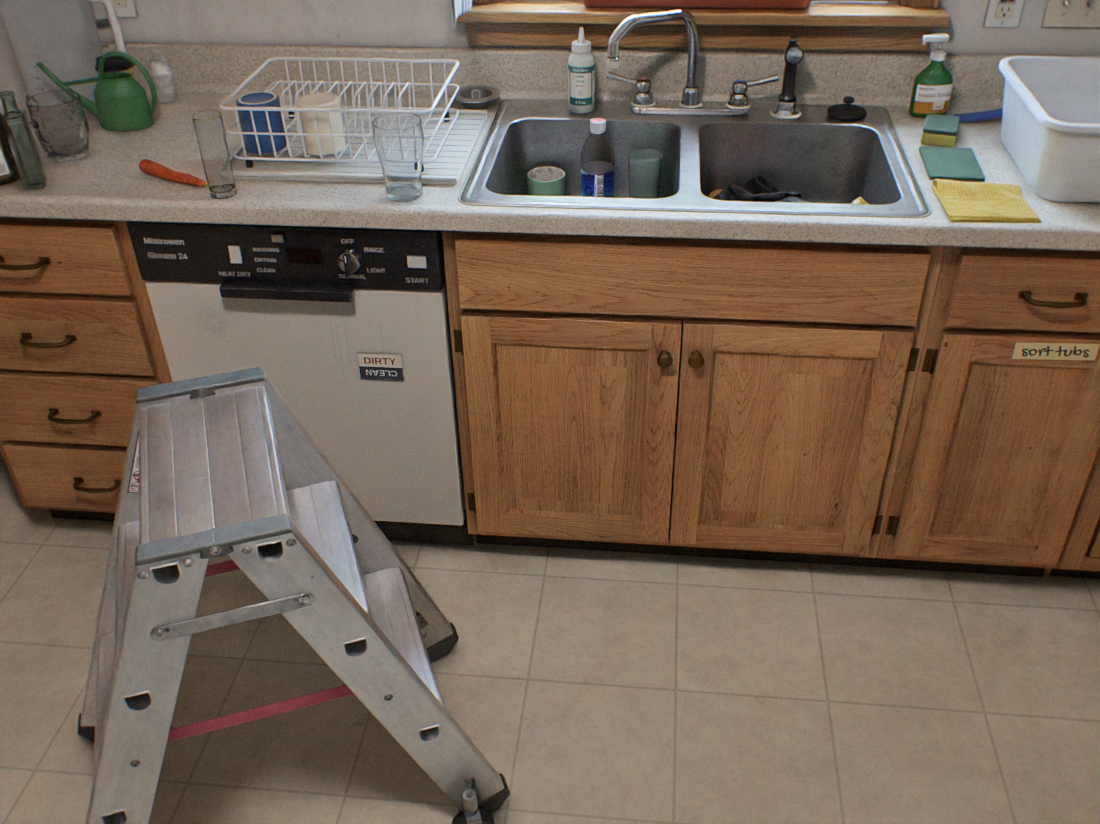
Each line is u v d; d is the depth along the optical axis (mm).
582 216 1862
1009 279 1872
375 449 2261
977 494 2157
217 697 2157
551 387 2114
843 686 2151
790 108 2226
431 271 1985
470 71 2354
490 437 2204
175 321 2121
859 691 2140
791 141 2224
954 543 2238
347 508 1927
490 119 2262
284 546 1432
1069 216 1824
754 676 2176
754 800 1940
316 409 2215
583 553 2484
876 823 1898
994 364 1983
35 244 2046
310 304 2063
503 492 2295
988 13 2183
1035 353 1952
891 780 1970
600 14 2209
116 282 2077
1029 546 2221
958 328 1961
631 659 2219
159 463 1565
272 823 1920
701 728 2073
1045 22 2182
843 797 1942
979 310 1913
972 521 2199
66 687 2186
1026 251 1859
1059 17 2173
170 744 2065
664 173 2284
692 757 2019
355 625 1555
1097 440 2049
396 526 2497
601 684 2166
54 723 2111
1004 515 2181
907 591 2365
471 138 2160
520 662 2217
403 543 2524
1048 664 2188
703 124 2209
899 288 1904
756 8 2196
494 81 2361
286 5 2333
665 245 1906
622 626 2295
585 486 2256
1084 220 1810
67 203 1955
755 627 2285
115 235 2025
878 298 1921
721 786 1966
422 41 2347
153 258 2033
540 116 2265
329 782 1988
